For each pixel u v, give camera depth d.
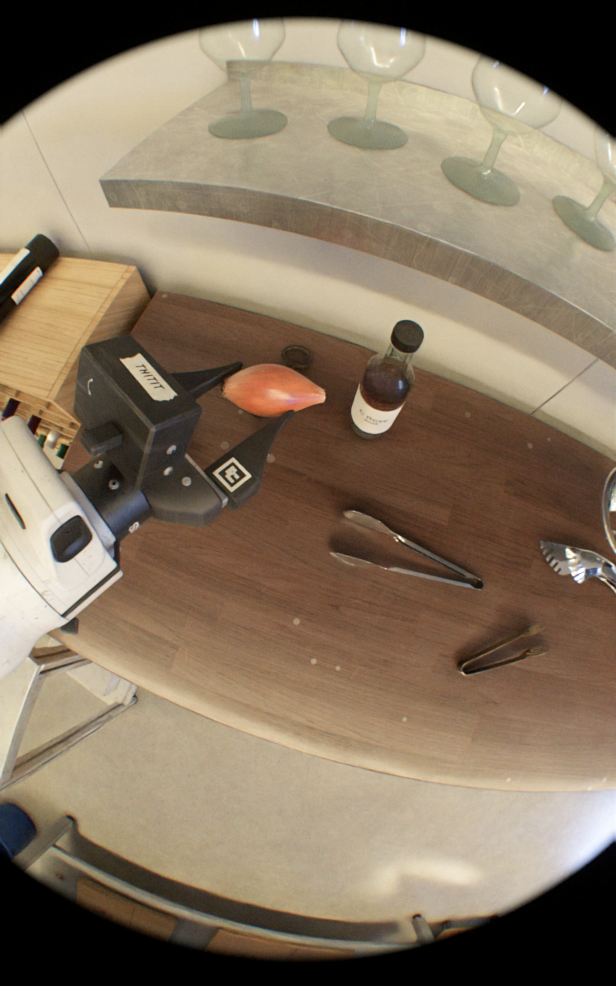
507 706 0.529
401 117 0.248
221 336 0.660
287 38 0.203
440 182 0.221
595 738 0.506
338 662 0.547
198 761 1.313
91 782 1.258
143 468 0.183
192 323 0.666
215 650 0.547
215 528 0.587
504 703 0.531
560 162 0.240
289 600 0.566
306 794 1.290
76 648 0.539
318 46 0.209
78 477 0.221
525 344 0.532
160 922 0.845
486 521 0.596
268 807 1.272
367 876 1.178
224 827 1.241
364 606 0.565
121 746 1.312
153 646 0.545
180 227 0.548
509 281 0.211
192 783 1.288
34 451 0.157
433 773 0.505
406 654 0.550
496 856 1.178
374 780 1.307
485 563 0.581
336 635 0.556
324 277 0.576
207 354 0.651
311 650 0.550
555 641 0.553
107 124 0.341
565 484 0.613
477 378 0.669
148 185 0.224
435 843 1.220
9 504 0.168
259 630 0.555
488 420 0.635
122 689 1.236
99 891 0.872
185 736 1.337
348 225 0.221
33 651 0.581
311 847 1.224
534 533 0.593
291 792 1.292
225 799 1.276
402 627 0.559
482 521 0.596
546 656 0.547
